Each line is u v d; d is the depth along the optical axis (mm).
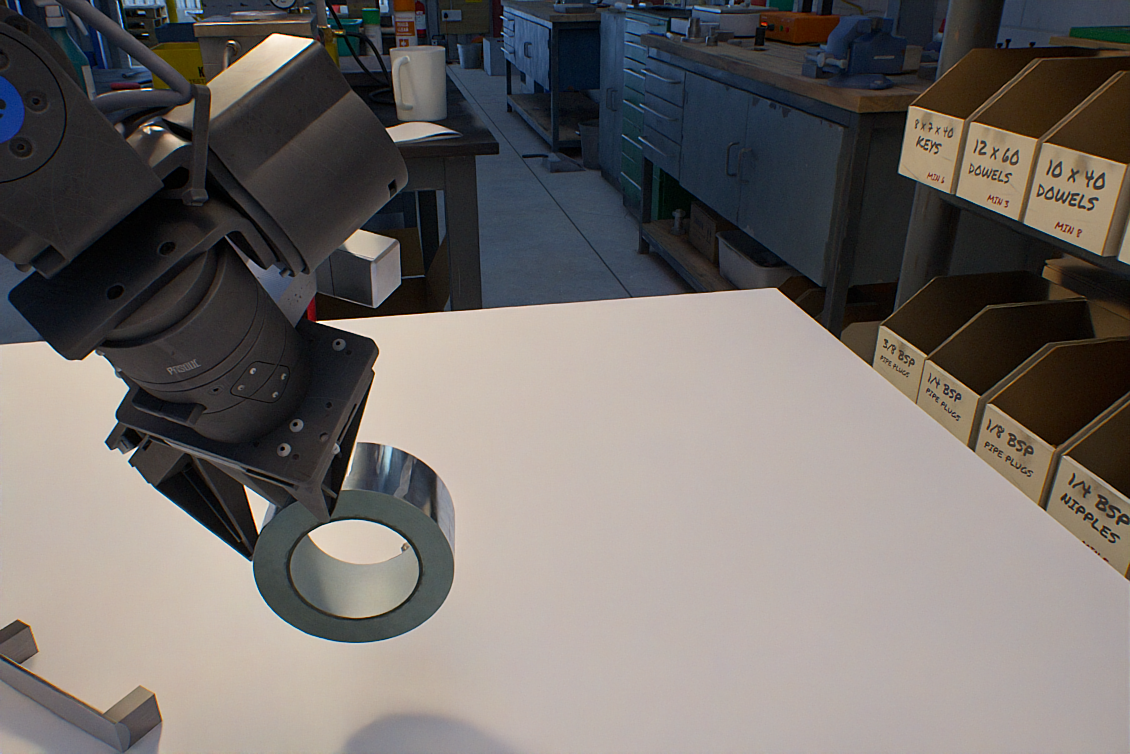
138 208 310
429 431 891
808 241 2258
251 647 615
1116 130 892
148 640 621
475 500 778
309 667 597
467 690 578
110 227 279
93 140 263
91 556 709
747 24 3210
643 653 608
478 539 727
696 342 1091
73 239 270
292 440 377
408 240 2860
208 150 299
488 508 767
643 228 3738
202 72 1911
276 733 547
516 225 4221
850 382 987
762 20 3173
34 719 558
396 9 2596
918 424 899
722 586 671
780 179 2386
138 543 724
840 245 2126
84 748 537
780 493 786
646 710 562
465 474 817
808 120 2198
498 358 1051
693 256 3334
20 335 3029
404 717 558
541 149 5848
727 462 834
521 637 622
